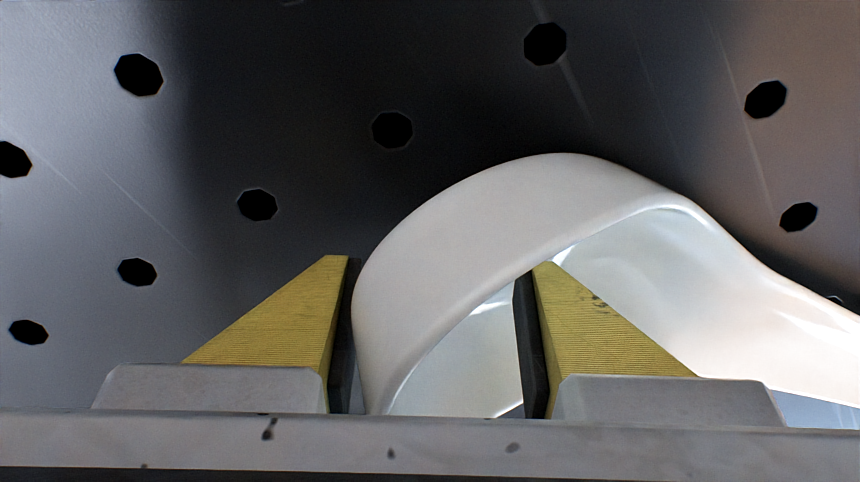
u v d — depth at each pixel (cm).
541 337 8.7
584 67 9.2
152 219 10.3
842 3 9.0
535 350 8.5
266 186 10.1
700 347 11.8
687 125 9.9
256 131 9.5
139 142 9.5
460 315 6.5
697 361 11.8
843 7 9.0
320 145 9.7
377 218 10.5
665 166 10.3
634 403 6.6
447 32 8.8
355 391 13.0
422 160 10.0
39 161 9.6
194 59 8.8
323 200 10.3
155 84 9.4
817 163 10.5
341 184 10.1
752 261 10.3
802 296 10.9
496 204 7.4
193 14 8.5
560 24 8.9
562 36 9.2
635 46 9.1
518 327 9.5
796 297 11.0
